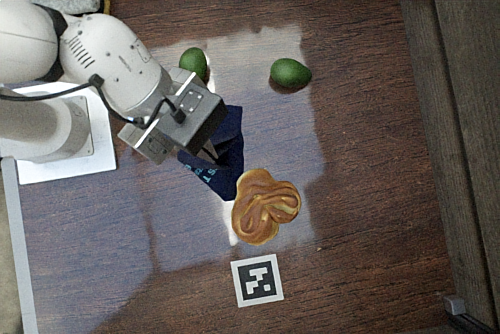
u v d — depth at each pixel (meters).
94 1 0.660
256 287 0.689
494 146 0.516
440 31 0.598
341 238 0.693
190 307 0.688
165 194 0.698
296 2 0.715
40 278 0.691
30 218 0.696
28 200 0.698
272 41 0.711
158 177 0.699
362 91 0.706
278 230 0.681
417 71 0.692
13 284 1.384
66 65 0.335
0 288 1.383
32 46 0.274
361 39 0.711
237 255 0.692
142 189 0.698
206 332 0.686
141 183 0.699
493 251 0.557
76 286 0.690
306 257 0.692
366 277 0.690
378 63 0.709
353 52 0.710
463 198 0.612
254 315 0.687
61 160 0.690
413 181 0.698
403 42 0.711
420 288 0.689
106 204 0.697
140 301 0.688
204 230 0.694
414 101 0.705
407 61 0.709
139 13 0.714
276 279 0.690
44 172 0.689
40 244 0.694
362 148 0.701
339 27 0.712
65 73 0.374
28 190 0.698
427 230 0.694
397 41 0.711
